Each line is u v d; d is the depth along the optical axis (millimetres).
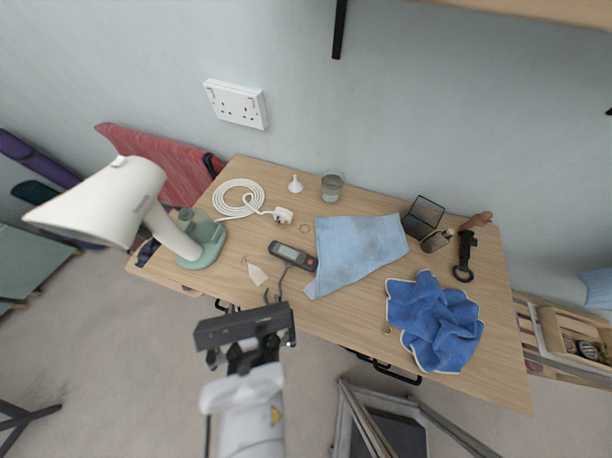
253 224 516
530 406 354
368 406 918
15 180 1244
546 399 1084
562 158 369
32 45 551
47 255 1161
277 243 462
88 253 1363
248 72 421
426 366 361
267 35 353
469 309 399
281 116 488
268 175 607
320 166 594
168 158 689
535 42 263
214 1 336
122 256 1365
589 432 1023
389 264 479
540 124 336
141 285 1275
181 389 1025
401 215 556
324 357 1128
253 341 259
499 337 409
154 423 955
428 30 285
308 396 1037
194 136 665
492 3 147
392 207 569
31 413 868
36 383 1007
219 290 427
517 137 364
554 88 294
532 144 365
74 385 1010
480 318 426
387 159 496
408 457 771
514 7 146
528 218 511
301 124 489
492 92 321
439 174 484
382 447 462
